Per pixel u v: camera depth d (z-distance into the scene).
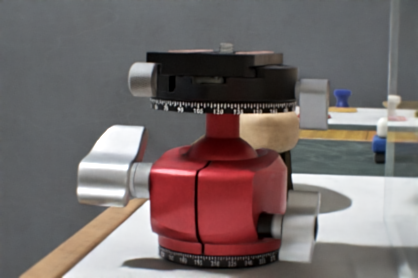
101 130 1.462
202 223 0.384
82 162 0.399
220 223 0.383
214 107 0.385
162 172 0.388
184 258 0.400
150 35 1.439
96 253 0.419
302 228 0.382
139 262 0.405
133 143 0.405
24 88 1.469
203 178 0.381
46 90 1.465
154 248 0.432
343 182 0.644
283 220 0.385
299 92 0.402
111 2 1.440
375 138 0.752
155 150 1.456
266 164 0.399
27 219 1.490
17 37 1.462
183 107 0.389
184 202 0.384
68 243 0.435
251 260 0.398
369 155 0.795
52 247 1.490
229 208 0.381
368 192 0.603
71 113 1.465
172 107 0.392
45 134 1.473
